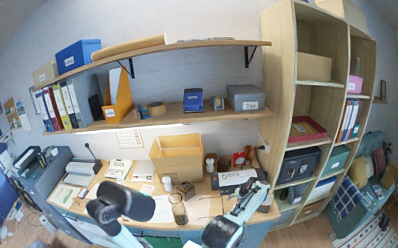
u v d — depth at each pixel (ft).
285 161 2.802
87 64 2.235
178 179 3.258
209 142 3.952
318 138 2.629
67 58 2.209
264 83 3.098
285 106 2.316
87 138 3.952
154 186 3.277
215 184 2.982
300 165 2.851
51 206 2.678
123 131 3.797
